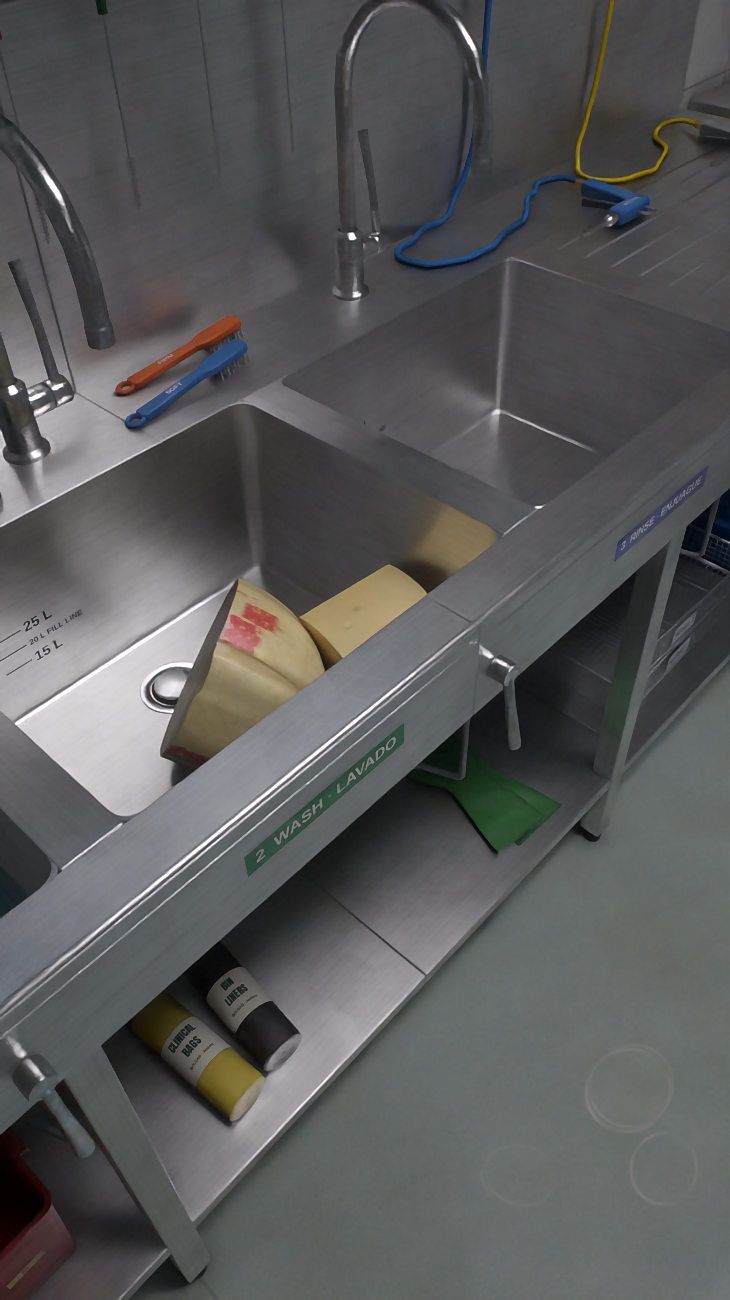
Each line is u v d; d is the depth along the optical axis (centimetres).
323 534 126.9
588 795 167.4
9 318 114.5
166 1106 132.6
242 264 136.3
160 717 121.0
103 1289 117.7
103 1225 122.6
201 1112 131.9
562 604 105.8
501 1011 161.5
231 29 117.7
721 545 201.3
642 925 171.8
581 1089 152.2
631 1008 161.2
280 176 133.8
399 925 150.9
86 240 83.5
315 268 146.9
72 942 70.9
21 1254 108.6
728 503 223.9
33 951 70.4
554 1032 158.7
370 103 139.4
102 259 119.8
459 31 108.9
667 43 186.5
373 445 115.7
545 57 162.5
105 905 73.0
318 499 123.6
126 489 117.0
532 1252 136.7
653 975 165.2
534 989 164.0
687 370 140.8
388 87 140.4
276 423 121.4
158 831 77.5
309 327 137.2
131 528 120.4
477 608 95.0
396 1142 147.5
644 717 179.5
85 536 115.7
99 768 115.5
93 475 112.8
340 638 107.9
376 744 89.0
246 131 126.3
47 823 78.4
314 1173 144.7
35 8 100.3
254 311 141.1
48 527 111.2
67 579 116.7
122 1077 135.5
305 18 124.6
